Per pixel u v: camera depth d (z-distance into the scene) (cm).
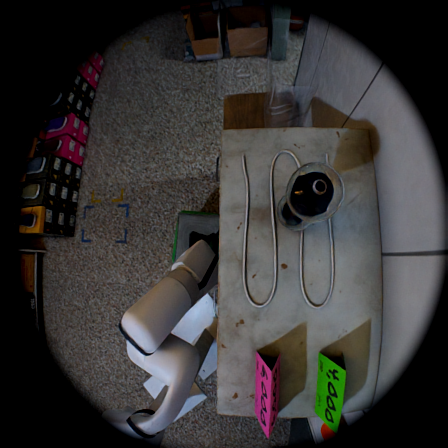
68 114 150.0
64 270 158.5
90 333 149.2
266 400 22.0
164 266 148.7
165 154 159.6
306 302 26.7
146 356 30.5
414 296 19.3
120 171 162.7
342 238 27.1
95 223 159.7
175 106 164.2
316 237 27.5
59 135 149.0
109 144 167.5
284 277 27.4
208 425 131.1
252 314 27.3
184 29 175.9
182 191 154.1
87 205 162.8
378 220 26.8
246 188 29.1
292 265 27.5
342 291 26.3
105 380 143.2
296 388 25.4
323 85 46.4
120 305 149.0
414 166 19.4
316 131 29.3
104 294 151.6
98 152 168.0
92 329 149.4
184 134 159.9
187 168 155.9
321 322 26.1
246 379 26.3
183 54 171.0
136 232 154.4
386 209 25.3
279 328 26.7
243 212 29.1
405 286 21.1
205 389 134.8
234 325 27.4
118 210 158.5
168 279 34.7
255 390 25.9
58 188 143.2
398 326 21.6
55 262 160.5
